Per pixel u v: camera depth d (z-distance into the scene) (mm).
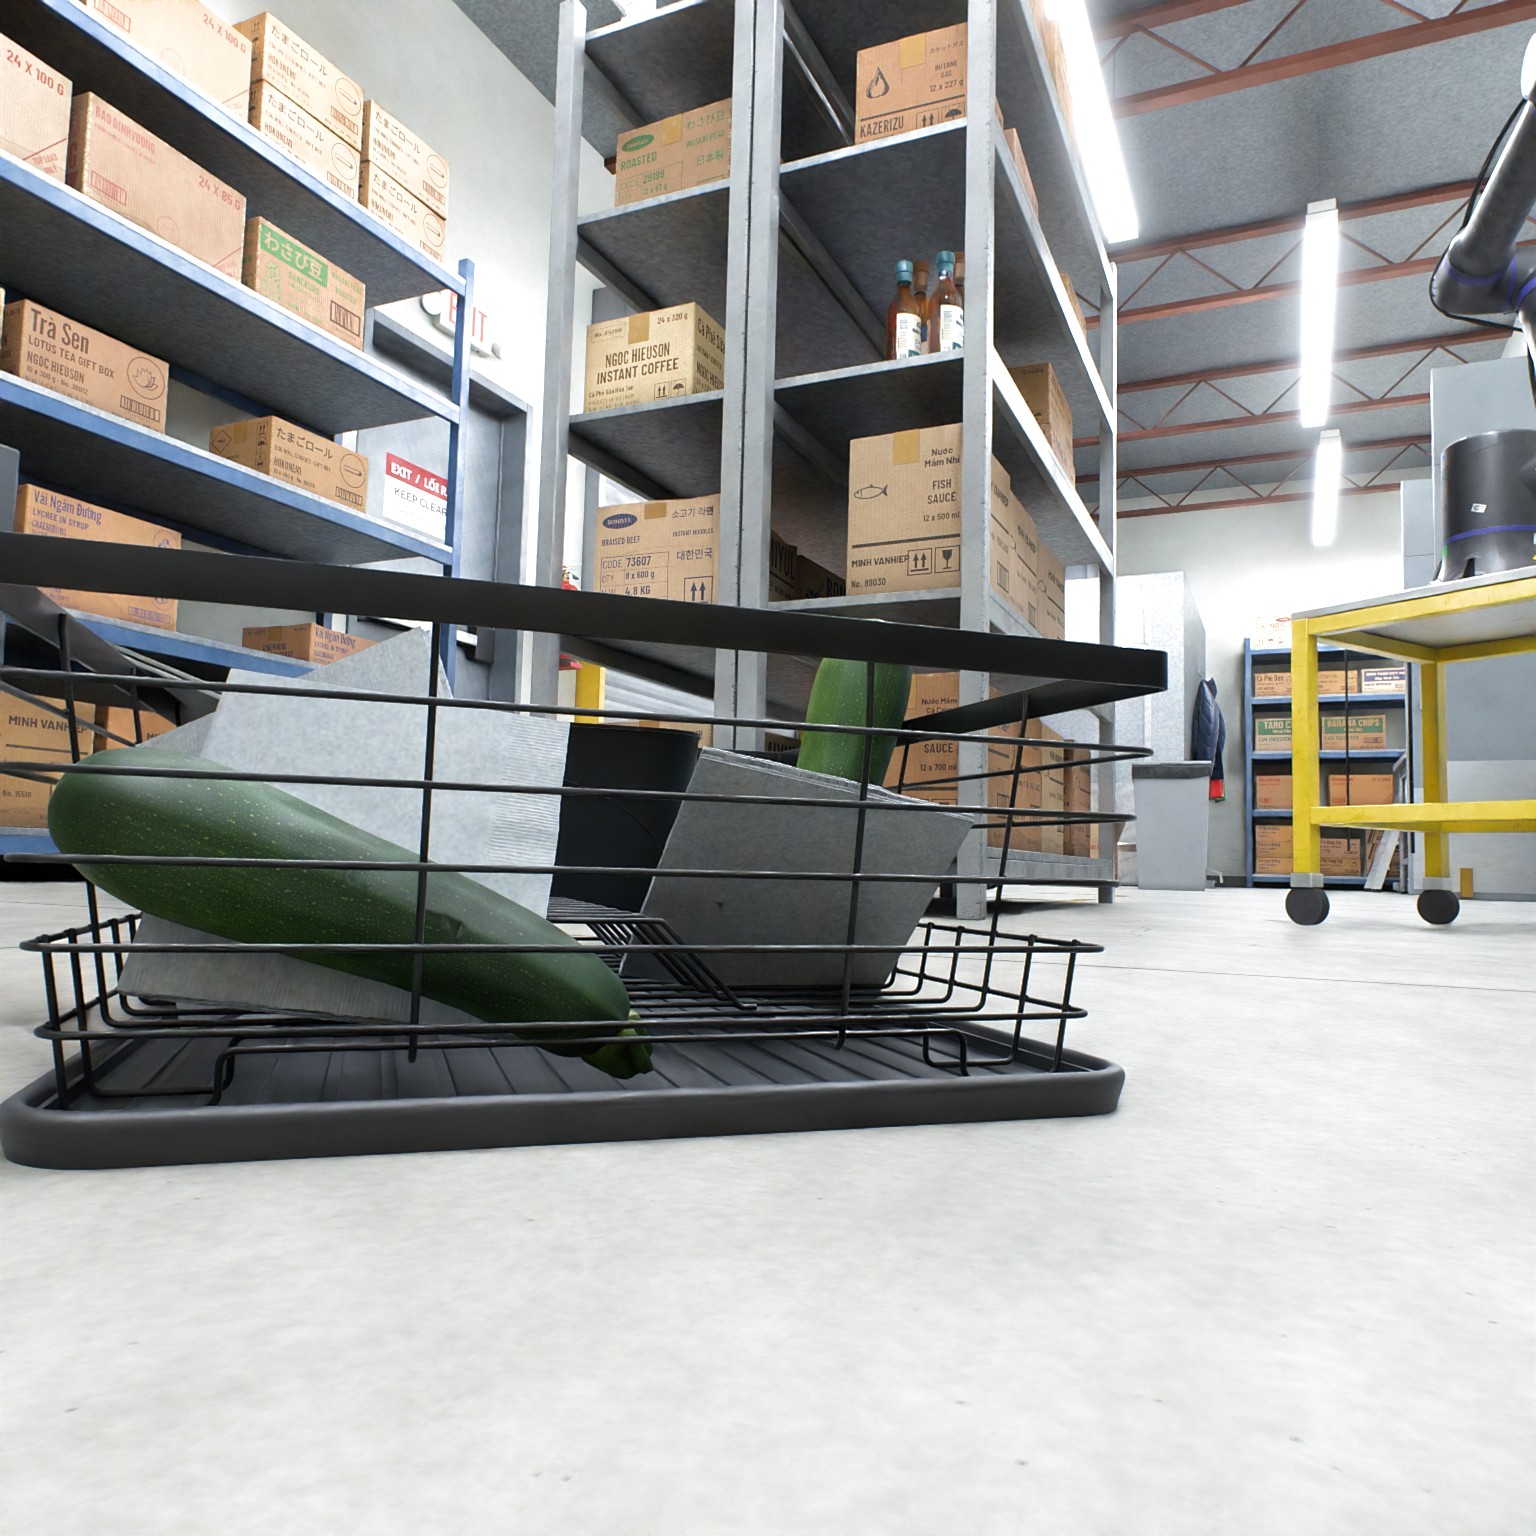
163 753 352
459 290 3804
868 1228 249
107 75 2840
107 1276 209
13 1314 191
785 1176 289
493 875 410
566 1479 145
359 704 431
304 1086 368
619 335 2307
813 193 2209
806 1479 146
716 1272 220
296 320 3181
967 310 1925
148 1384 167
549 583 2245
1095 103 4192
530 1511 137
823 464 2385
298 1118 292
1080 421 3286
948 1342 190
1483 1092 431
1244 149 5514
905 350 2116
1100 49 4871
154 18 2859
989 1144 328
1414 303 6936
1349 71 4964
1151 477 10082
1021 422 2148
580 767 685
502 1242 233
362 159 3524
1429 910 2198
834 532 3007
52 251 2842
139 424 2790
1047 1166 305
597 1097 318
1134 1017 632
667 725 2265
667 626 343
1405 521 5762
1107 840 3170
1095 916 2147
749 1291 210
